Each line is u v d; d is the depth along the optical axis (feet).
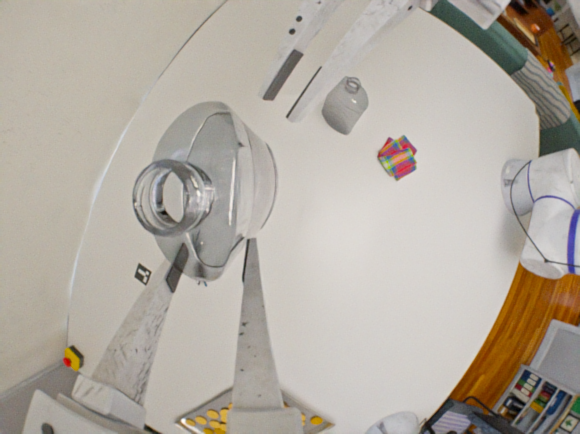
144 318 0.259
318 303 1.797
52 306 1.454
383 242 1.825
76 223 1.647
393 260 1.818
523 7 3.581
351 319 1.791
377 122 1.875
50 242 1.343
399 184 1.850
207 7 1.802
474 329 1.783
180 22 1.650
